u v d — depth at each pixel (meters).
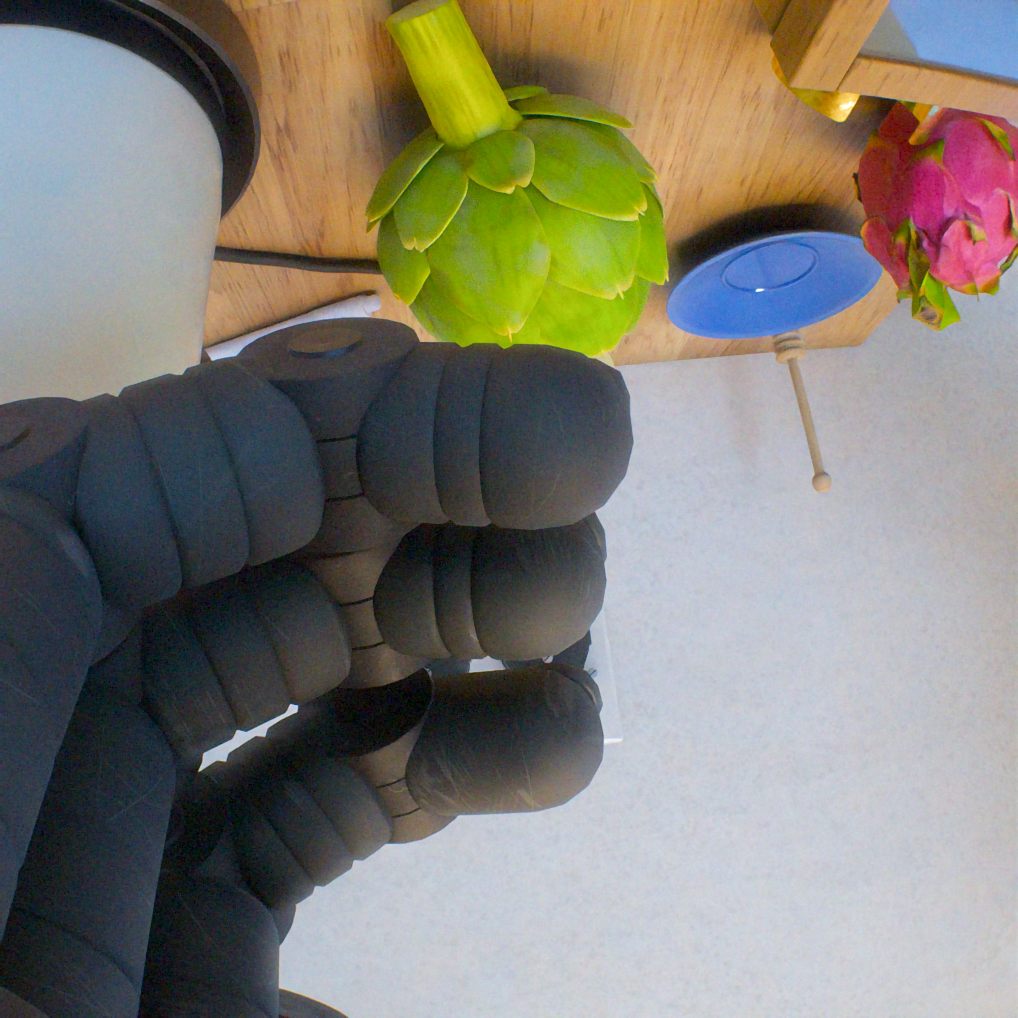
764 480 0.551
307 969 0.465
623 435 0.077
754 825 0.496
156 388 0.072
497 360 0.077
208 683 0.085
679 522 0.543
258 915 0.088
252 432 0.072
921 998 0.464
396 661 0.099
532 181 0.246
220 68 0.227
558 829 0.493
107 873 0.062
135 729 0.077
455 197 0.251
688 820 0.496
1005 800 0.500
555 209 0.250
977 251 0.259
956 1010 0.460
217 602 0.087
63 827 0.062
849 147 0.338
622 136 0.271
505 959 0.472
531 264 0.253
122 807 0.069
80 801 0.065
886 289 0.485
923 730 0.512
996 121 0.264
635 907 0.482
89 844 0.063
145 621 0.085
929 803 0.500
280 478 0.073
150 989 0.072
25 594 0.053
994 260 0.269
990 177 0.253
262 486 0.073
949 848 0.491
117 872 0.064
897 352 0.579
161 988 0.072
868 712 0.515
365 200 0.345
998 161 0.254
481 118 0.250
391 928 0.475
